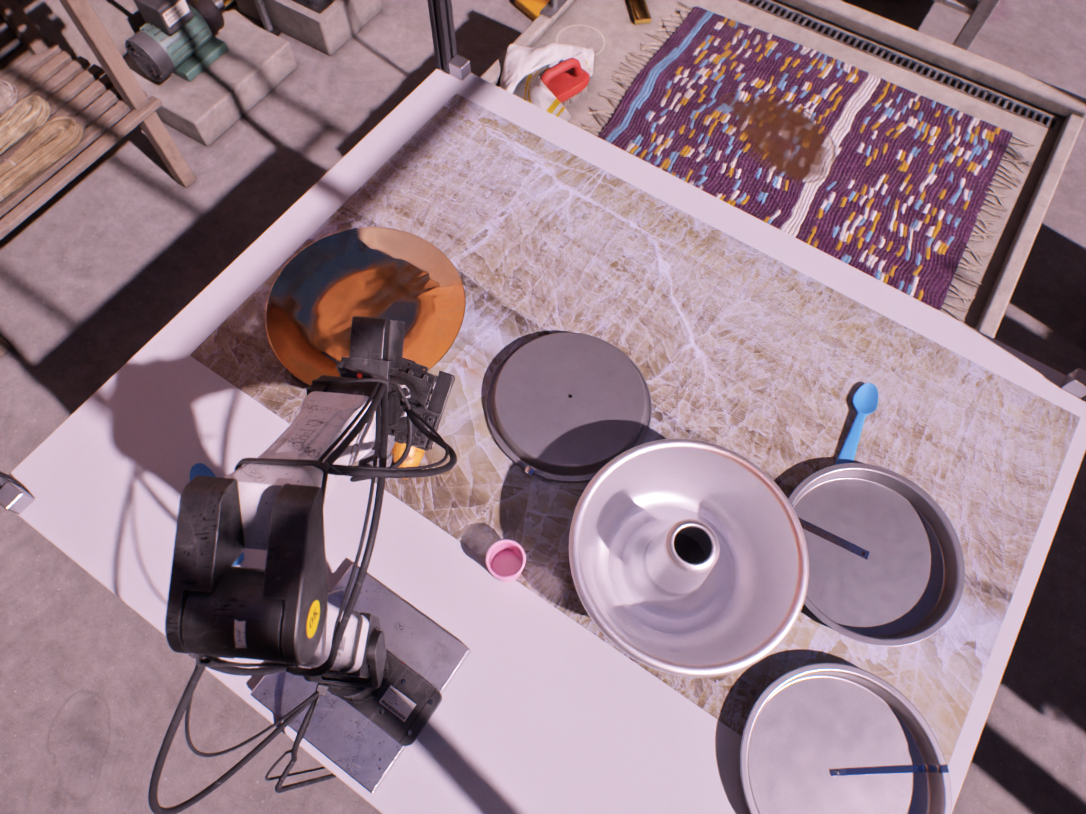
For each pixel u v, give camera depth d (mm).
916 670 864
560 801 799
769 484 844
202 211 2120
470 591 894
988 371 1040
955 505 953
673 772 813
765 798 802
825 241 1436
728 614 885
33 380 1876
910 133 1565
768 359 1041
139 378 1009
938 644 877
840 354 1047
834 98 1606
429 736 824
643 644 849
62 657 1590
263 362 1023
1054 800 1510
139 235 2078
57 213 2106
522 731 828
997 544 932
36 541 1698
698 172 1506
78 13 1628
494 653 863
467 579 900
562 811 794
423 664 840
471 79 1270
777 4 1748
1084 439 998
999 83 1614
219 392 1002
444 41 1211
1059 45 2498
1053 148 1544
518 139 1212
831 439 990
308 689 826
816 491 956
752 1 1775
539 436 953
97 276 2016
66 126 1802
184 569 467
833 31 1718
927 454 983
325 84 2349
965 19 2546
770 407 1009
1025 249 1416
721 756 821
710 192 1484
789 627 775
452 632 873
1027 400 1021
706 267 1108
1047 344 1983
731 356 1042
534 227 1134
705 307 1077
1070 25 2544
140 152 2211
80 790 1482
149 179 2167
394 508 937
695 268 1107
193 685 509
